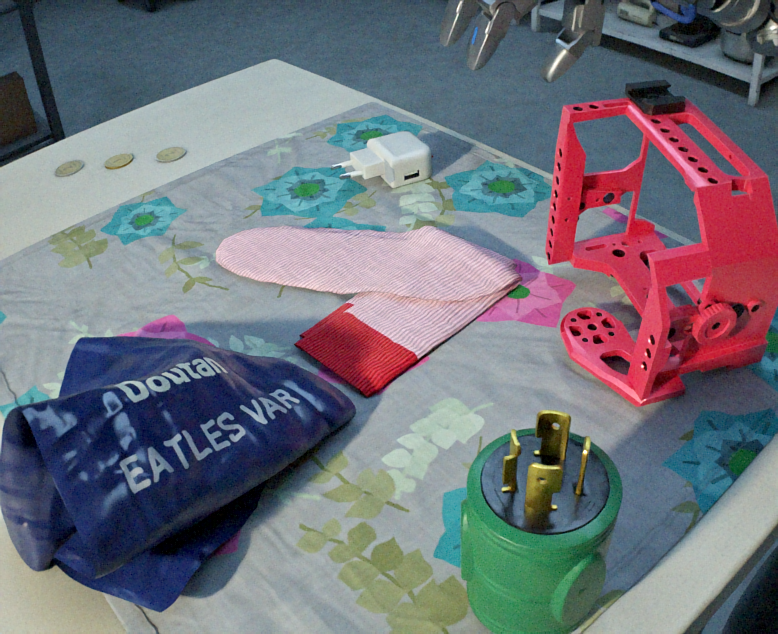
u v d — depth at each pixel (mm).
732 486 348
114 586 318
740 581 339
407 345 434
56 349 460
